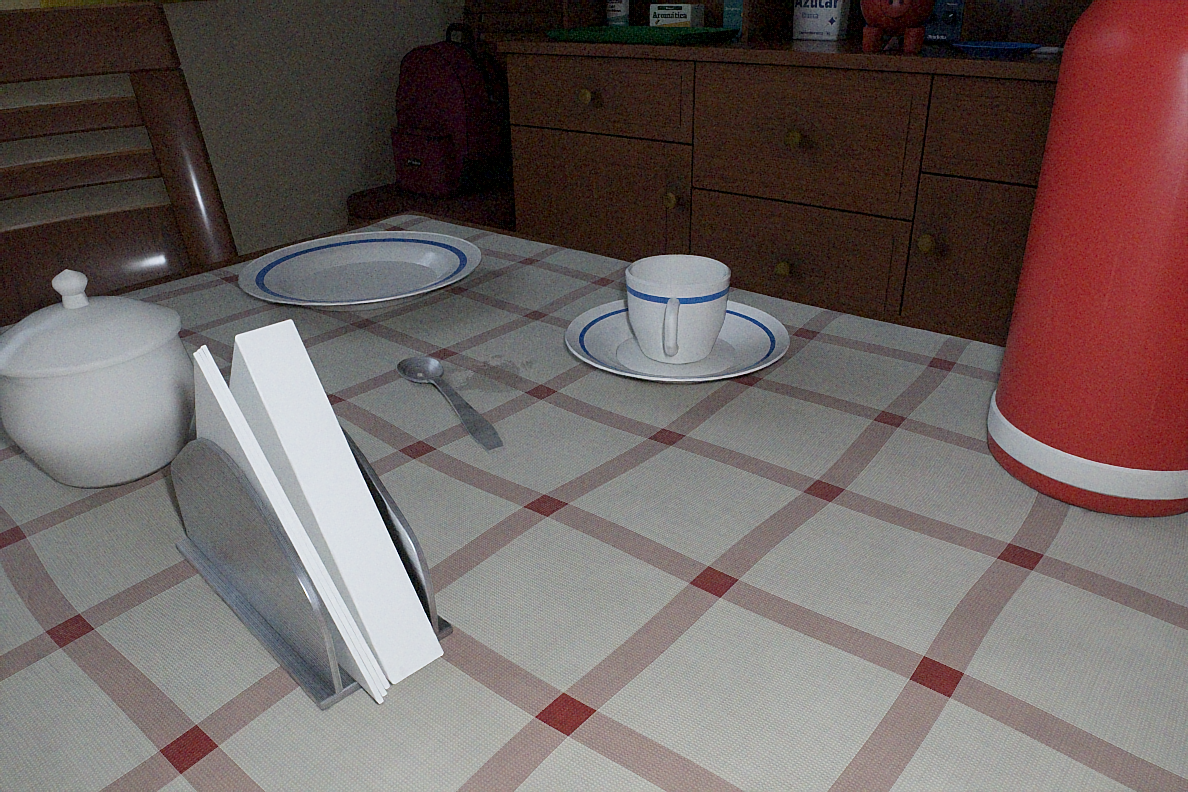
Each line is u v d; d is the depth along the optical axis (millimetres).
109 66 813
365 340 578
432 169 2071
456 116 2020
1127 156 317
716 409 476
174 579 346
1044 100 1254
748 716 276
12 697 286
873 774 254
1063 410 367
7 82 773
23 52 777
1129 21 308
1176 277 321
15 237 793
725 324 563
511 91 1930
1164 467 355
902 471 412
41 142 1673
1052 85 1239
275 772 259
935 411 468
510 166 2412
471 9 2333
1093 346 349
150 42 821
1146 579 333
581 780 255
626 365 520
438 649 299
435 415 475
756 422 461
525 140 1956
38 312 400
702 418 466
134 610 329
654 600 330
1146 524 367
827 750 263
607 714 278
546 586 339
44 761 261
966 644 303
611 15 2025
